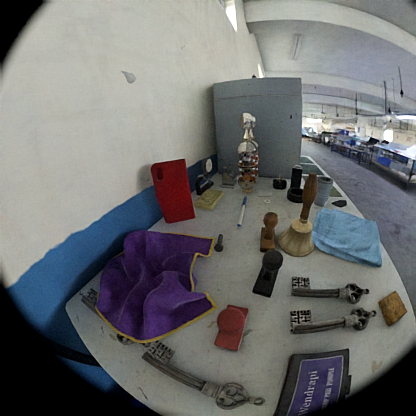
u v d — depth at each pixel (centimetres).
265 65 327.6
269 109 48.8
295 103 44.5
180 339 8.2
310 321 8.7
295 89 42.6
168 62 29.6
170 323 10.1
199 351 7.0
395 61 86.8
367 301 7.9
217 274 19.3
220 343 7.7
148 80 25.3
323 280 15.0
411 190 133.3
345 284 12.7
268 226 22.7
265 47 226.1
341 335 5.4
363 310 6.7
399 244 59.5
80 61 8.9
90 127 15.2
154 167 26.9
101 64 13.1
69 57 6.5
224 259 22.4
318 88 474.6
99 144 17.6
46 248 6.1
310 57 235.0
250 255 23.0
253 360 5.8
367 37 64.3
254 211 37.0
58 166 10.2
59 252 8.3
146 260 18.1
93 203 16.8
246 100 50.3
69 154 12.1
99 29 8.5
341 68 239.7
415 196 110.9
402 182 175.4
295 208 36.4
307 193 19.7
